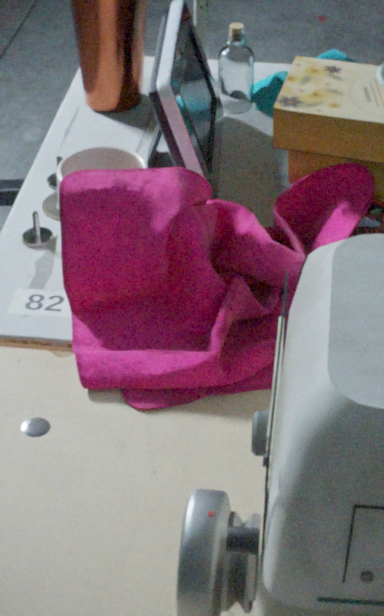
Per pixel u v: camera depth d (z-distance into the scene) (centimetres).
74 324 91.6
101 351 86.2
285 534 46.2
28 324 92.0
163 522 74.3
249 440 80.5
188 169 92.2
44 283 96.5
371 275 50.2
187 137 99.5
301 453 44.4
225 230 98.5
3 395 84.3
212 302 89.3
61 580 70.3
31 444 80.2
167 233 88.1
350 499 44.2
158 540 73.0
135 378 83.9
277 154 114.1
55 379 85.8
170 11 110.1
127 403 83.5
